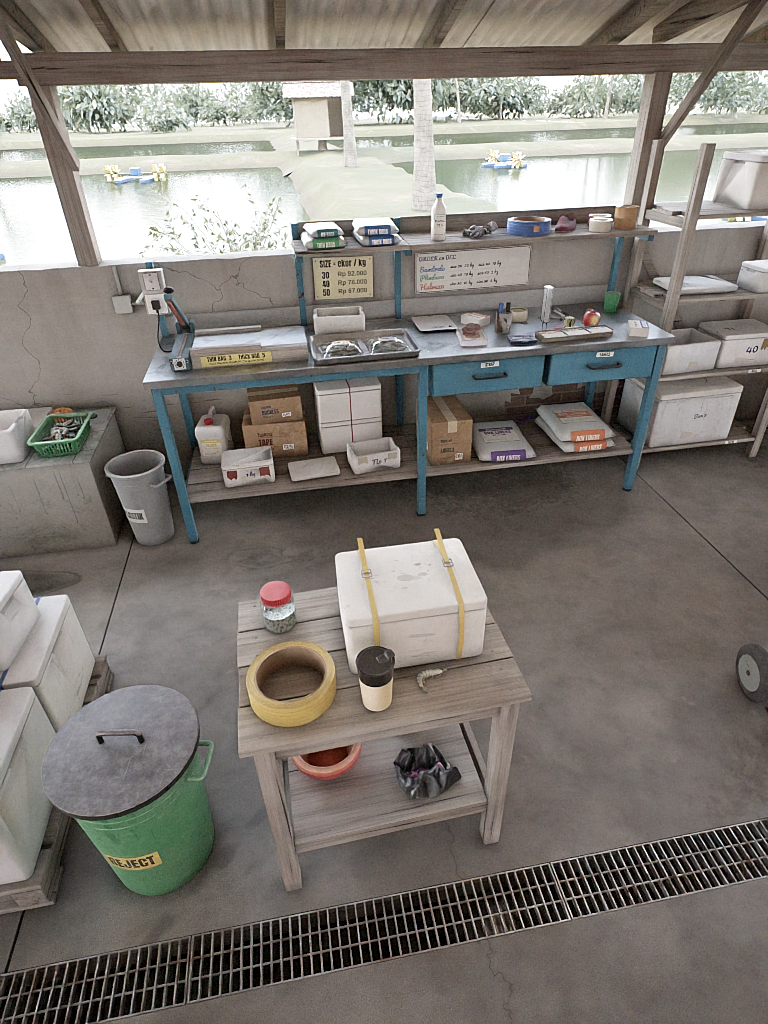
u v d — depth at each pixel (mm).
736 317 3556
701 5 2520
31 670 1762
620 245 3137
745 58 2862
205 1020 1417
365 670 1281
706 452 3634
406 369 2685
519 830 1770
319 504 3258
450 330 2962
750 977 1461
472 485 3383
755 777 1890
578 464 3550
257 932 1622
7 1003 1454
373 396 3084
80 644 2089
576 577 2707
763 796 1838
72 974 1571
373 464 3011
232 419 3354
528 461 3090
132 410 3228
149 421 3277
